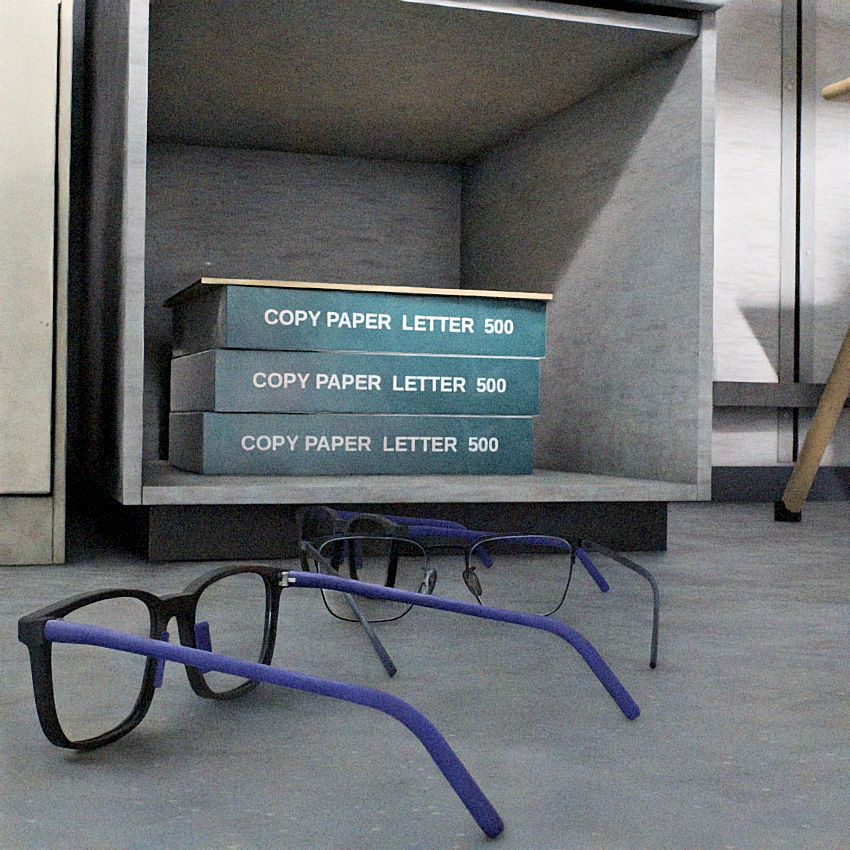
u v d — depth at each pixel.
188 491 0.847
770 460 1.644
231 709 0.430
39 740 0.384
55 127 0.825
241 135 1.327
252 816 0.314
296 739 0.390
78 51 1.381
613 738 0.396
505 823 0.311
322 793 0.334
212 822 0.309
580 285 1.162
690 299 0.974
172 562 0.865
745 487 1.628
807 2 1.654
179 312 1.181
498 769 0.360
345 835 0.300
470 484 0.923
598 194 1.128
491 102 1.177
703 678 0.492
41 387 0.822
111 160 0.967
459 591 0.737
